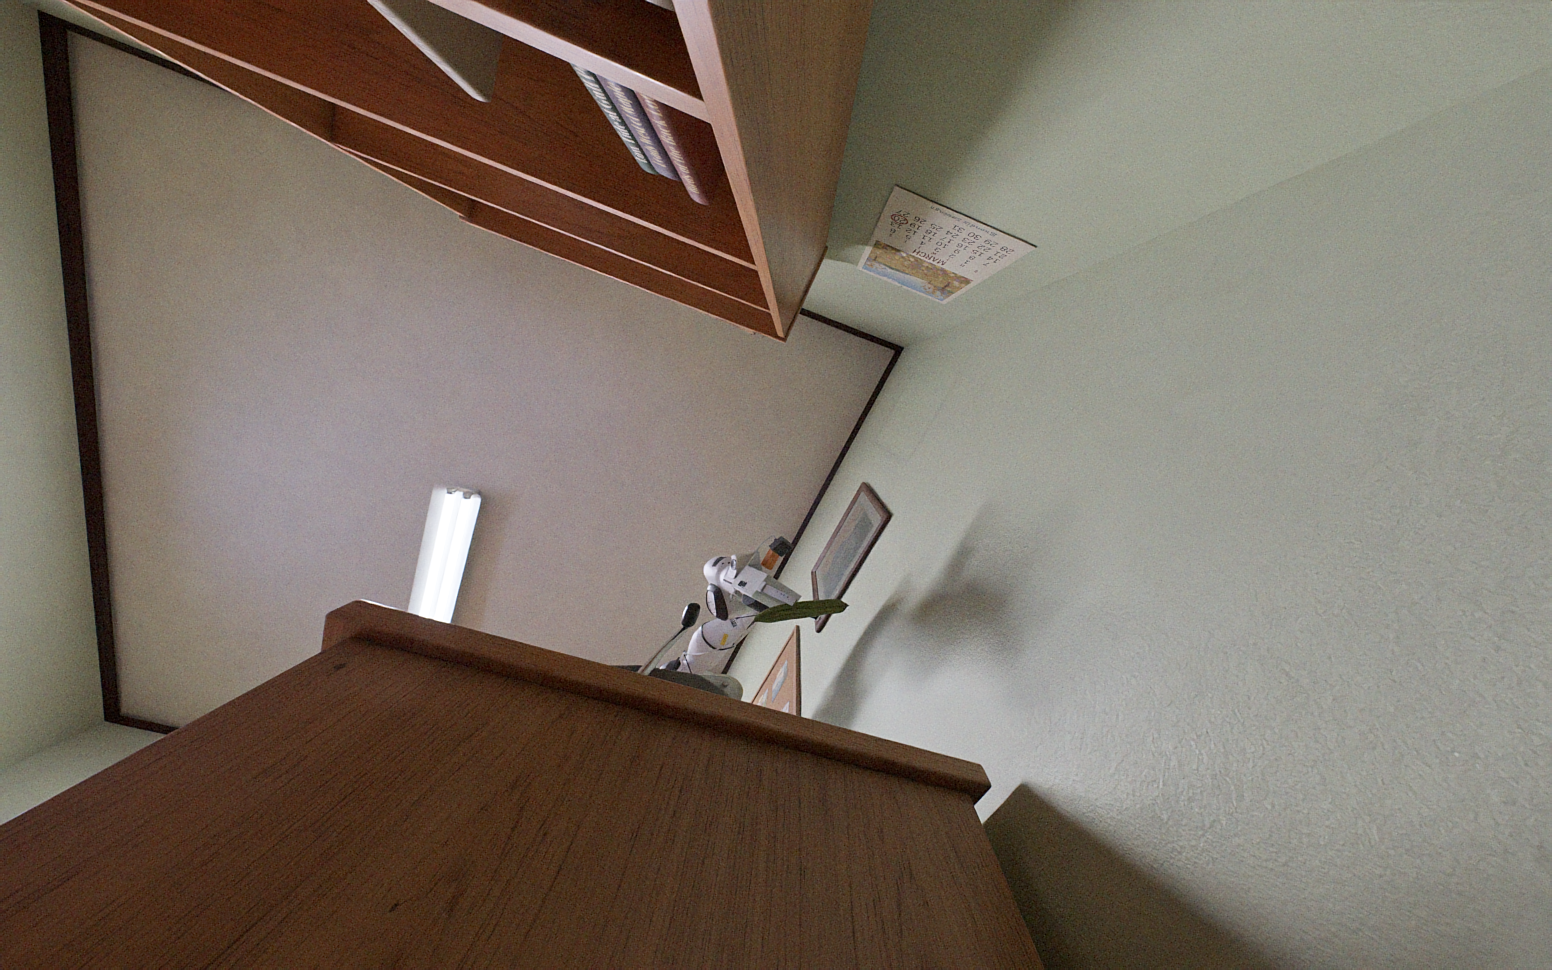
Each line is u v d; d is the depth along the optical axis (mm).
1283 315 367
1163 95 387
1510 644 197
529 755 295
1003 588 549
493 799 262
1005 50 399
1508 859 176
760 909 256
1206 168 447
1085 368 596
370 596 2458
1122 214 561
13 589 2089
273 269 1874
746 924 246
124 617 2498
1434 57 294
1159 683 328
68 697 2472
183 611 2486
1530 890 169
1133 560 395
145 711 2748
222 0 416
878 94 508
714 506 2277
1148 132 429
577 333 1973
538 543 2347
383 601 2471
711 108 217
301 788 235
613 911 231
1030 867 357
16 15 1497
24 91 1569
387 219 1811
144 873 189
